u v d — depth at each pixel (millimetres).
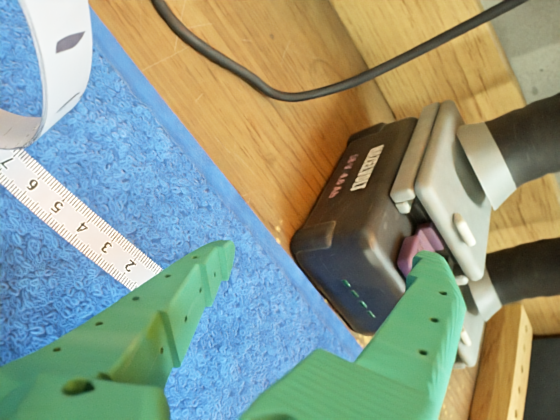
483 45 262
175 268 100
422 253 104
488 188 203
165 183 155
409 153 210
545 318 390
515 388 313
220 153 184
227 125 191
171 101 171
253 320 171
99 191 136
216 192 171
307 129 236
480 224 218
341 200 207
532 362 386
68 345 74
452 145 213
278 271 188
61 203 125
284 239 202
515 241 350
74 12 67
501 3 158
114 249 134
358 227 180
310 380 51
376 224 181
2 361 104
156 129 157
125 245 137
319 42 267
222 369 155
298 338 188
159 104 160
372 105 302
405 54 188
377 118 303
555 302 372
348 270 188
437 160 194
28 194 118
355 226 182
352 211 193
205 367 150
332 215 201
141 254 141
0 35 120
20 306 111
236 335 163
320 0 280
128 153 146
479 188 230
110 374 67
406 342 73
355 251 179
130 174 145
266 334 175
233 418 154
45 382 51
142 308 86
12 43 122
